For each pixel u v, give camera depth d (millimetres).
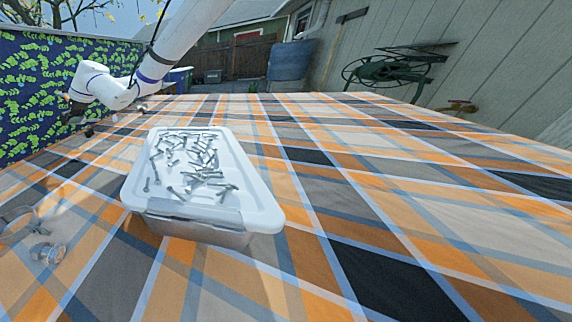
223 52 5235
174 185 241
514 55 782
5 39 531
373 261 208
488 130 427
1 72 528
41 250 259
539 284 174
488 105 849
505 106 797
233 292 197
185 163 293
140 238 273
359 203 283
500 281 179
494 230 223
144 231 283
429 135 438
